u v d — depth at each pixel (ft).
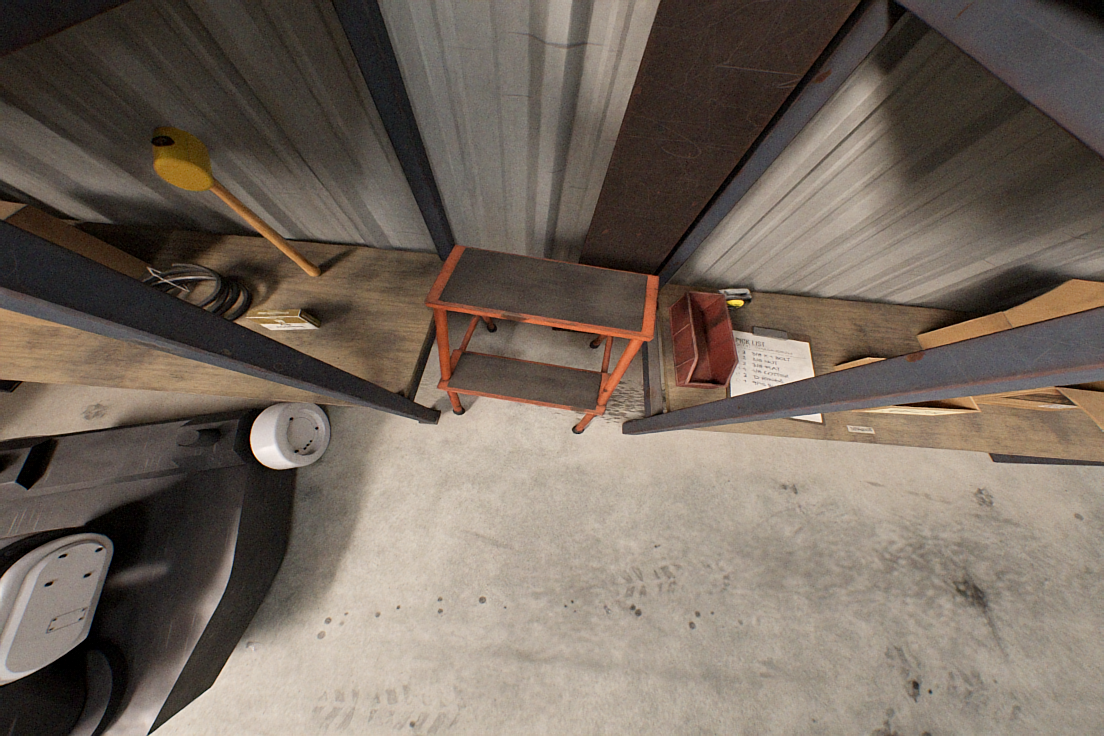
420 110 1.618
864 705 2.073
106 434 1.989
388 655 2.030
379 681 1.970
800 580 2.387
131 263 2.302
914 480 2.816
